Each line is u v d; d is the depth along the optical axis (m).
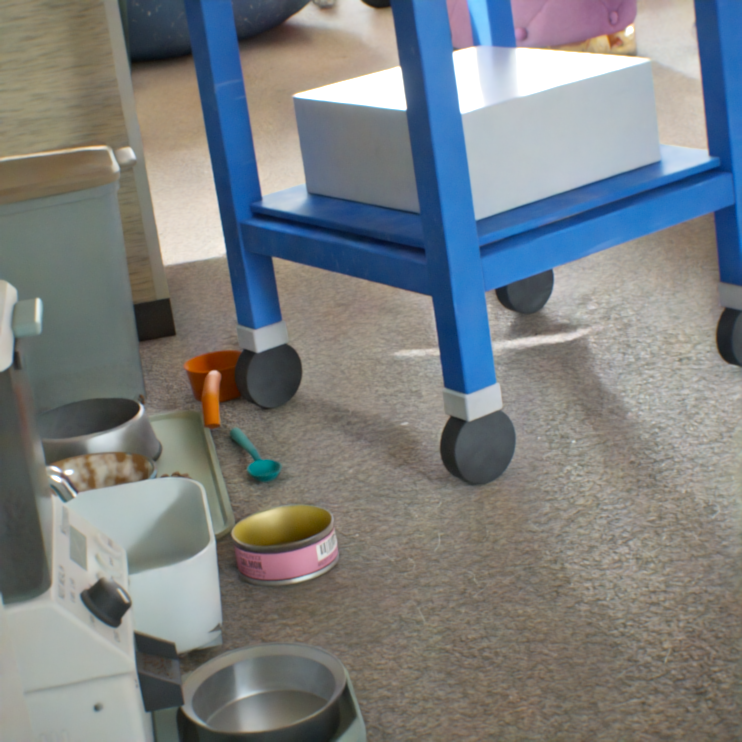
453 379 1.715
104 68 2.210
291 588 1.592
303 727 1.292
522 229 1.730
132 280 2.288
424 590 1.552
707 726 1.284
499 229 1.719
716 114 1.844
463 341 1.691
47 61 2.198
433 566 1.593
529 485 1.727
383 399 2.001
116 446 1.877
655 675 1.362
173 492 1.642
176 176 3.192
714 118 1.848
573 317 2.170
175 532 1.651
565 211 1.756
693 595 1.472
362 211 1.854
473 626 1.478
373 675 1.426
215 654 1.496
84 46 2.200
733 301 1.899
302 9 4.476
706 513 1.613
